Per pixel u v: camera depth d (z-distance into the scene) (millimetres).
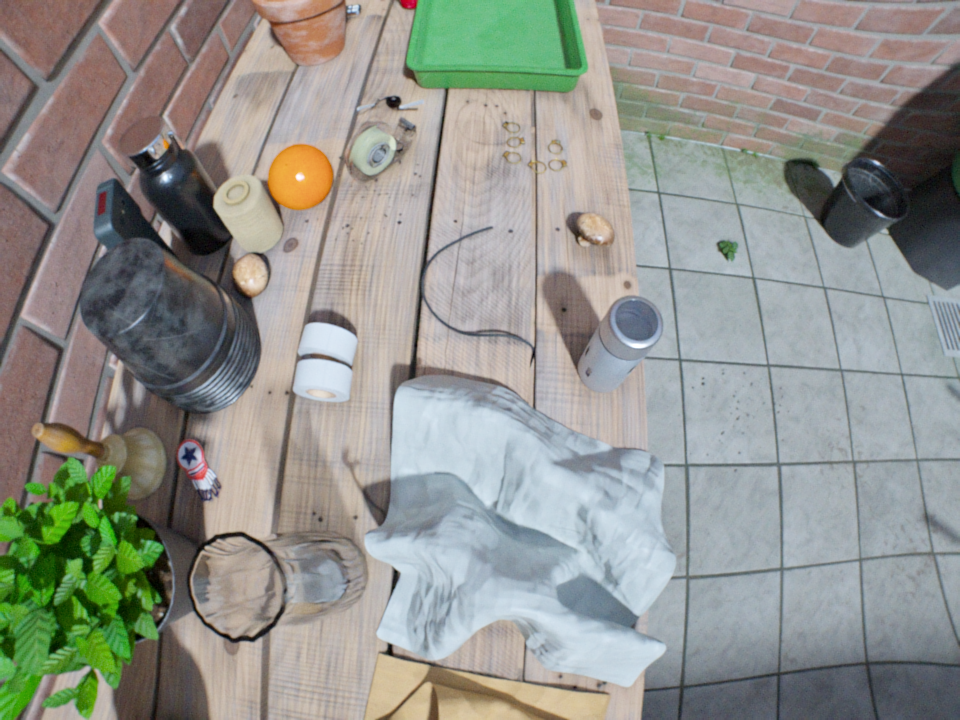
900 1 1052
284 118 642
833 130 1493
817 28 1143
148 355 371
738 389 1367
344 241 567
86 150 427
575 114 643
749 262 1520
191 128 629
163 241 507
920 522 1214
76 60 394
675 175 1634
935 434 1312
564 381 511
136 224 433
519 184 596
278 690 400
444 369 514
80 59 397
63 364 431
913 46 1152
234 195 489
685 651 1121
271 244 552
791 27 1154
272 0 609
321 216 579
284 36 615
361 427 493
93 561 284
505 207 584
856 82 1281
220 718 385
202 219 509
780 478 1277
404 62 681
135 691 389
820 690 1059
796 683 1069
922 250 1472
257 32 727
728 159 1677
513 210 582
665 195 1603
